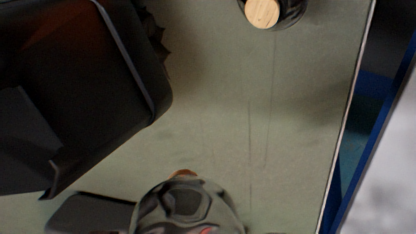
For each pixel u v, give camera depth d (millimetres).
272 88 290
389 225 458
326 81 288
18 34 140
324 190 354
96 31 173
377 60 936
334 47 272
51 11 156
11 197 353
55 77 149
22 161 156
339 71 283
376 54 927
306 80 287
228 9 255
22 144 150
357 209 441
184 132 313
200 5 253
